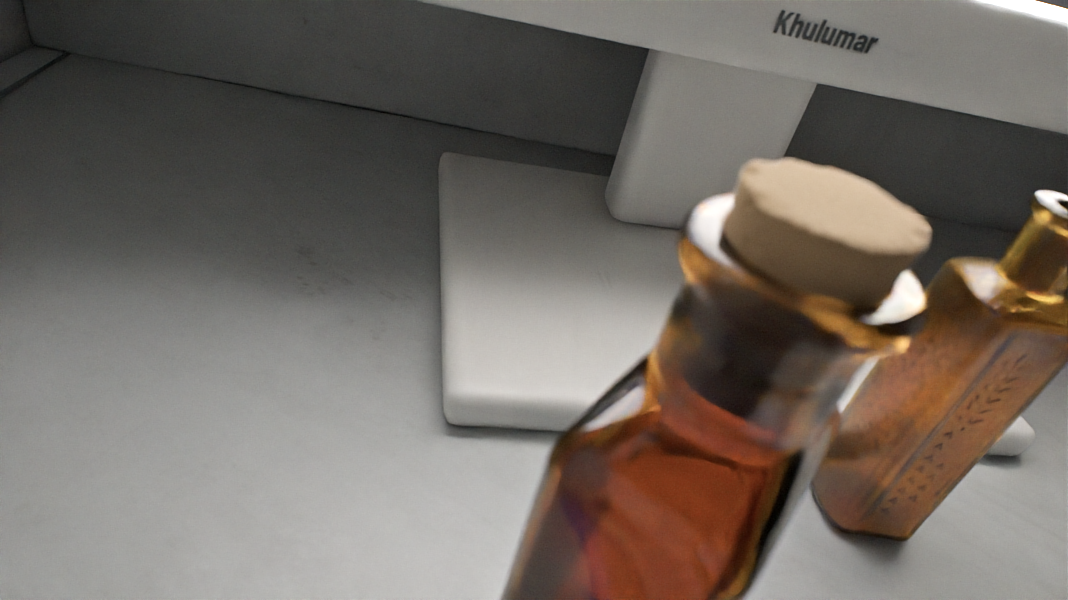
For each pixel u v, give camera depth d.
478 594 0.164
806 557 0.196
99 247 0.234
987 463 0.250
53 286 0.214
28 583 0.143
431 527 0.176
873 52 0.226
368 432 0.196
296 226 0.271
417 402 0.210
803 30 0.218
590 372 0.218
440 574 0.166
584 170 0.380
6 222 0.233
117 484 0.165
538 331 0.229
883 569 0.199
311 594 0.155
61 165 0.268
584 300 0.250
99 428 0.177
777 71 0.228
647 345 0.237
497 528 0.180
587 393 0.210
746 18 0.213
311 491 0.176
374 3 0.343
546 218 0.295
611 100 0.382
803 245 0.073
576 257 0.274
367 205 0.296
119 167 0.276
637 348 0.234
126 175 0.273
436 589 0.162
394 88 0.370
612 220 0.308
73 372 0.189
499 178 0.316
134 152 0.288
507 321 0.230
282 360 0.211
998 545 0.217
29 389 0.181
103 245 0.235
